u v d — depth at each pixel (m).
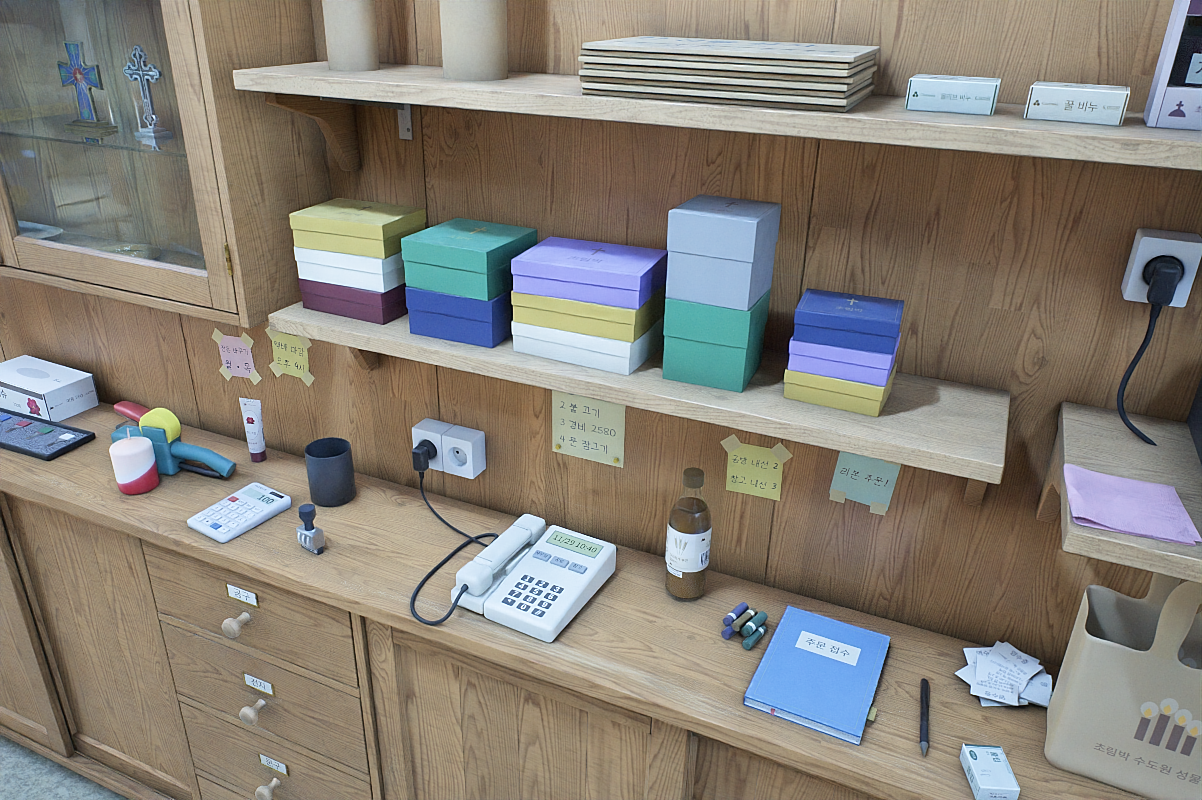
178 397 1.863
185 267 1.398
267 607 1.481
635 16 1.165
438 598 1.358
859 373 1.059
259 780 1.709
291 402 1.724
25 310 1.972
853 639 1.267
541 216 1.337
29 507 1.756
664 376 1.158
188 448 1.648
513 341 1.232
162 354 1.832
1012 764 1.088
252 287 1.367
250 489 1.599
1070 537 0.854
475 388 1.518
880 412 1.079
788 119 0.922
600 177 1.273
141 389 1.906
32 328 1.986
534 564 1.368
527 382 1.193
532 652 1.253
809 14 1.077
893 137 0.886
